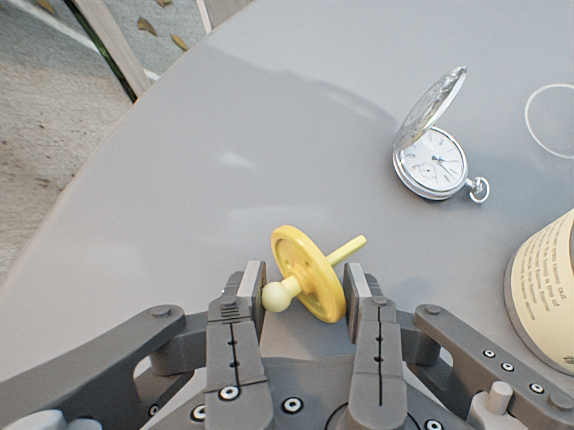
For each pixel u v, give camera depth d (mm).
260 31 214
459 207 212
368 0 241
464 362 102
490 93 246
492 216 215
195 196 175
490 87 247
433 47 245
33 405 74
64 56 938
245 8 216
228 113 193
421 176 198
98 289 153
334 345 169
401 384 74
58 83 915
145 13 1024
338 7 233
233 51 205
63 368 82
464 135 230
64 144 876
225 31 207
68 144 878
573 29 275
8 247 792
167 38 1022
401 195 204
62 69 927
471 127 233
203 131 187
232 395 67
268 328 164
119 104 935
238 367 78
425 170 200
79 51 950
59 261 154
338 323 173
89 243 158
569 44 272
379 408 67
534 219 222
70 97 912
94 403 82
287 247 144
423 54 241
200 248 168
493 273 203
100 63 954
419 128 167
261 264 147
